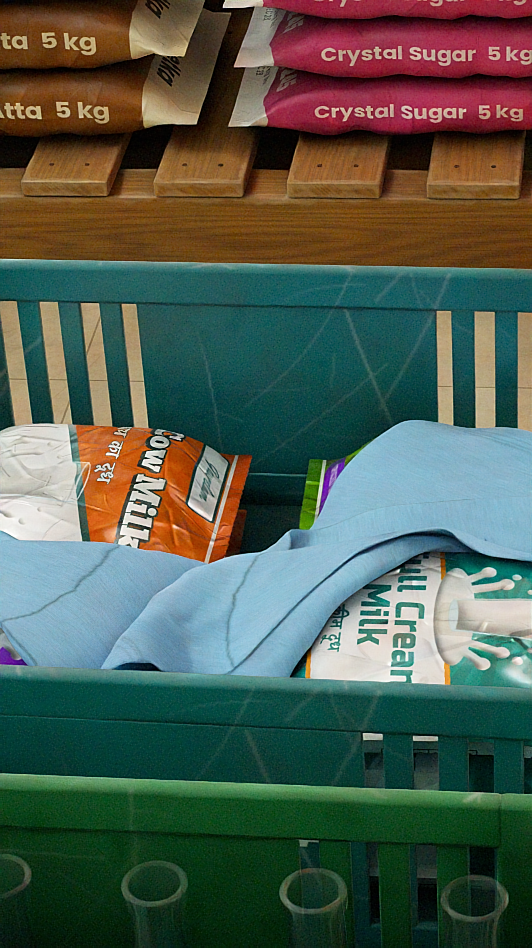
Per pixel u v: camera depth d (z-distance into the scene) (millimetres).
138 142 3042
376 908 1158
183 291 1372
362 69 2657
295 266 1356
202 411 1418
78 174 2696
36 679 1064
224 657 1171
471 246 2672
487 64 2637
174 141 2752
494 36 2623
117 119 2719
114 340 1398
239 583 1210
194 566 1238
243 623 1185
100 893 1030
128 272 1370
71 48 2674
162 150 3020
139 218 2705
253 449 1428
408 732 1051
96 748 1082
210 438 1428
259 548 1410
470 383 1380
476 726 1043
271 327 1380
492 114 2671
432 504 1283
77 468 1341
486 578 1168
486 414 2471
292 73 2740
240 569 1217
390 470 1318
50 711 1073
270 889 1017
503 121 2677
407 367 1382
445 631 1134
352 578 1153
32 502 1317
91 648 1145
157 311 1385
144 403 2526
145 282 1372
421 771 1122
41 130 2739
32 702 1071
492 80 2672
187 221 2699
